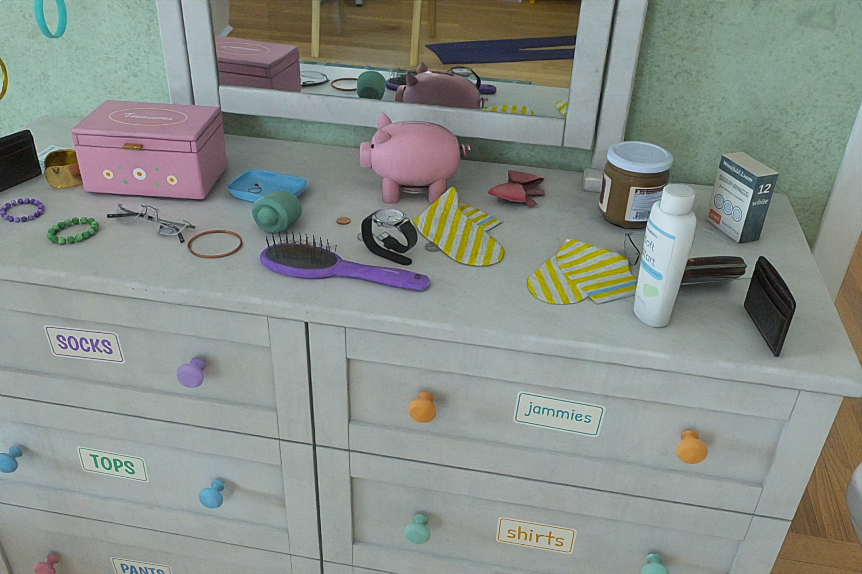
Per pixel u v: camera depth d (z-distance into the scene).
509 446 0.972
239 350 0.972
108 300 0.957
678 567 1.038
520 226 1.075
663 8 1.104
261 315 0.918
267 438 1.037
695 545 1.010
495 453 0.977
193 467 1.106
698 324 0.896
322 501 1.083
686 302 0.933
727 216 1.066
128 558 1.252
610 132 1.157
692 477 0.940
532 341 0.867
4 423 1.129
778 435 0.894
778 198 1.176
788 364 0.840
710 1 1.088
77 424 1.089
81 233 1.018
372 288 0.934
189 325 0.955
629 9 1.062
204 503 1.080
